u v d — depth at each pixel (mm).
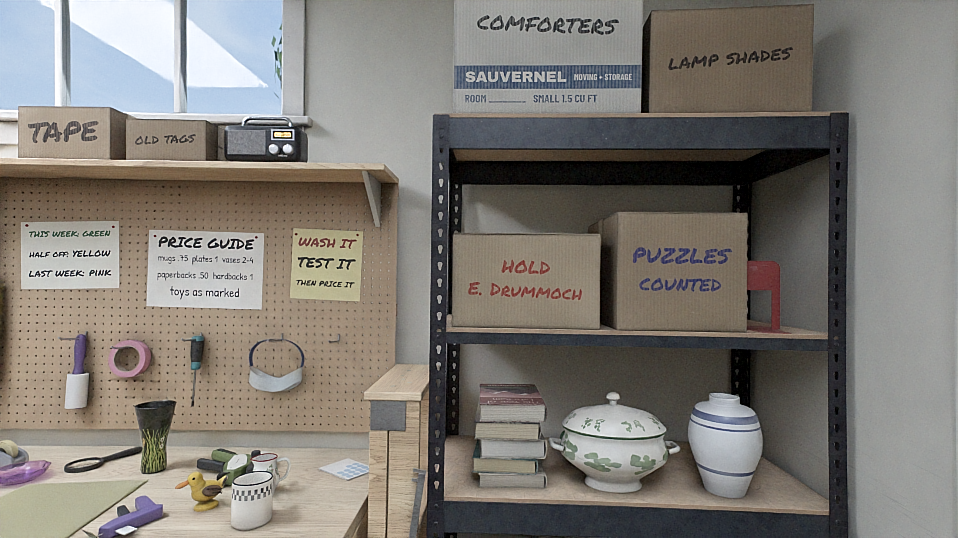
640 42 1181
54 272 1648
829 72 1249
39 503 1244
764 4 1558
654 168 1611
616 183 1614
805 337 1149
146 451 1429
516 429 1224
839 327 1144
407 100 1659
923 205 974
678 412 1621
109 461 1526
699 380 1620
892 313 1043
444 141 1177
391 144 1659
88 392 1642
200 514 1190
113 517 1179
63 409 1644
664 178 1610
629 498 1177
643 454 1169
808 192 1318
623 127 1166
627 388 1627
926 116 973
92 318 1644
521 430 1223
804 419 1325
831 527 1141
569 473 1319
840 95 1208
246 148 1470
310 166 1430
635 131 1165
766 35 1169
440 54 1657
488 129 1176
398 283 1654
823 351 1252
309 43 1671
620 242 1169
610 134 1167
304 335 1622
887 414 1055
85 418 1642
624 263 1169
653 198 1630
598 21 1185
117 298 1642
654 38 1185
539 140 1172
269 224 1629
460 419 1643
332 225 1623
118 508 1181
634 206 1632
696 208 1626
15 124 1687
